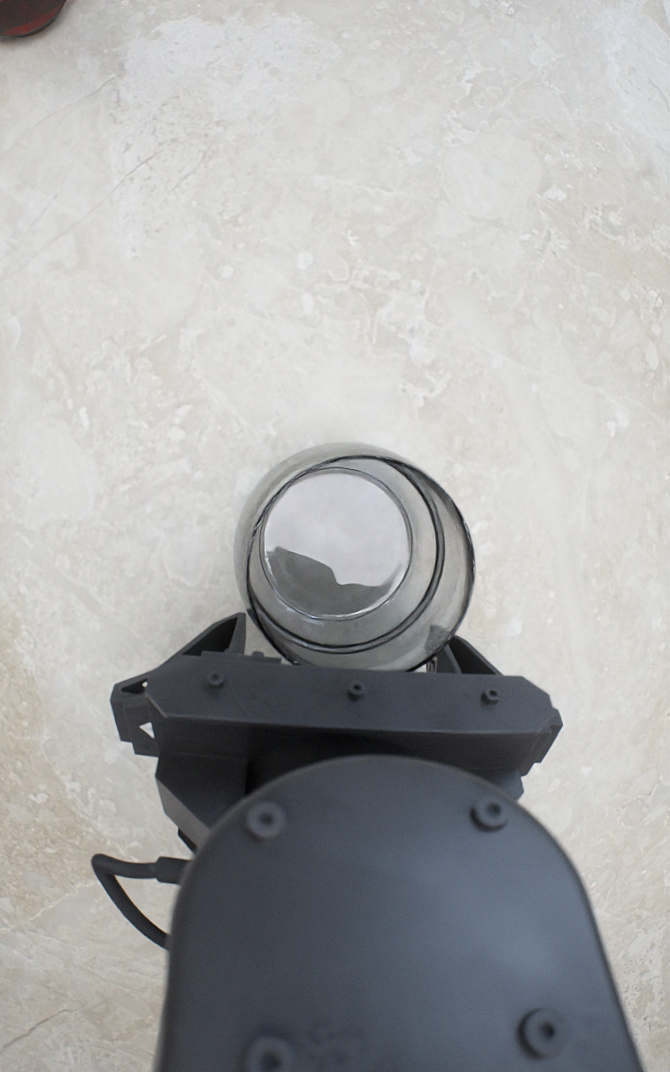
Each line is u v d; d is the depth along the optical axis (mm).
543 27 277
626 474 299
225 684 155
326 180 270
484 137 278
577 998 61
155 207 261
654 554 304
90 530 269
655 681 310
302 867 76
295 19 260
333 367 277
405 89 271
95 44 248
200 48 256
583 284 289
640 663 308
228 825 80
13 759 271
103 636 273
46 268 257
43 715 271
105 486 268
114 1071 289
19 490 263
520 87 278
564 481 295
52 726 272
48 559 267
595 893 318
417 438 284
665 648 309
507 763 177
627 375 296
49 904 277
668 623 308
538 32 276
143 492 271
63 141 251
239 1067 53
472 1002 61
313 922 69
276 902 71
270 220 269
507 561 294
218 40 256
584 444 295
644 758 313
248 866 75
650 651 308
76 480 266
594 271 290
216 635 218
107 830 279
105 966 284
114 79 251
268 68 261
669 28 286
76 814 276
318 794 86
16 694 269
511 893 74
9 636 267
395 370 281
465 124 276
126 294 263
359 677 163
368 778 89
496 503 291
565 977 64
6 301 255
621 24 282
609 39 282
